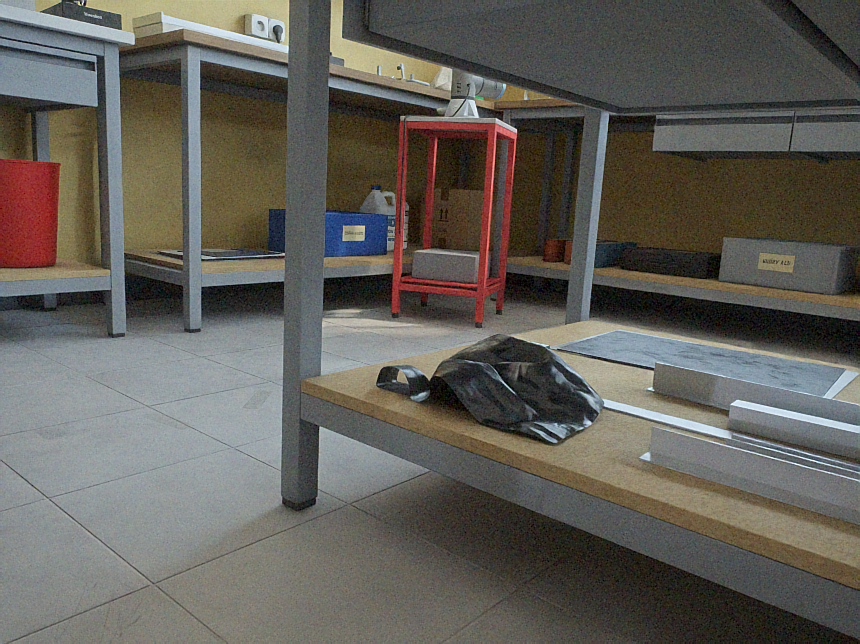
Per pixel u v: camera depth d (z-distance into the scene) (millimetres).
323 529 946
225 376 1666
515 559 897
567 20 780
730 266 2599
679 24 770
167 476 1087
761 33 787
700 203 3130
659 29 796
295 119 900
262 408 1444
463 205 3321
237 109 2832
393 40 938
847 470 674
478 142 3898
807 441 794
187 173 2027
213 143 2775
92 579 797
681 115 2507
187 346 1946
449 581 837
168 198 2668
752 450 732
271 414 1409
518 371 874
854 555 545
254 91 2779
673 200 3209
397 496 1063
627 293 3397
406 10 841
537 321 2682
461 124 2374
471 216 3332
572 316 1566
